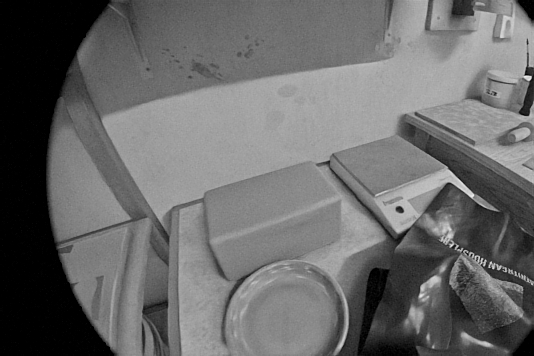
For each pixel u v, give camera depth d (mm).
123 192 403
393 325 239
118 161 385
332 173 567
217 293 339
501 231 367
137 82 366
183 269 373
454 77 666
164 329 570
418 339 229
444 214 401
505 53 705
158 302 670
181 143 456
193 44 374
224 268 326
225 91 439
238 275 345
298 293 326
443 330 236
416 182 460
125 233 392
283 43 434
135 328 275
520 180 397
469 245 373
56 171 367
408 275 261
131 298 310
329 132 591
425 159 509
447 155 588
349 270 360
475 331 261
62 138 347
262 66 442
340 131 603
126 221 466
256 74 445
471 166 529
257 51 423
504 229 368
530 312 236
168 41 355
